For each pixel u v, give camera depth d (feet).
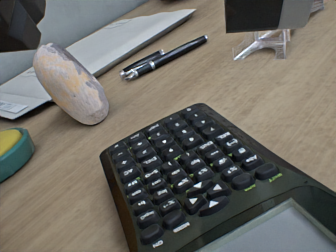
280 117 0.840
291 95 0.907
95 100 1.149
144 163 0.719
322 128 0.748
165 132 0.798
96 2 2.907
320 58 1.023
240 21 0.218
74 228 0.765
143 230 0.554
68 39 2.763
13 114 1.528
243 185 0.566
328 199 0.487
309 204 0.492
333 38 1.105
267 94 0.956
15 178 1.081
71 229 0.766
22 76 2.023
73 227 0.769
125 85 1.445
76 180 0.936
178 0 2.663
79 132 1.204
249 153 0.631
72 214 0.812
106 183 0.871
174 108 1.093
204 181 0.601
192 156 0.682
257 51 1.241
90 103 1.145
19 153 1.106
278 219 0.510
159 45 1.777
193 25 1.869
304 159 0.687
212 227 0.520
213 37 1.564
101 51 1.805
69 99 1.140
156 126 0.839
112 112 1.249
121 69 1.661
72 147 1.121
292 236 0.477
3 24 0.221
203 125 0.764
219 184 0.580
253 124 0.856
